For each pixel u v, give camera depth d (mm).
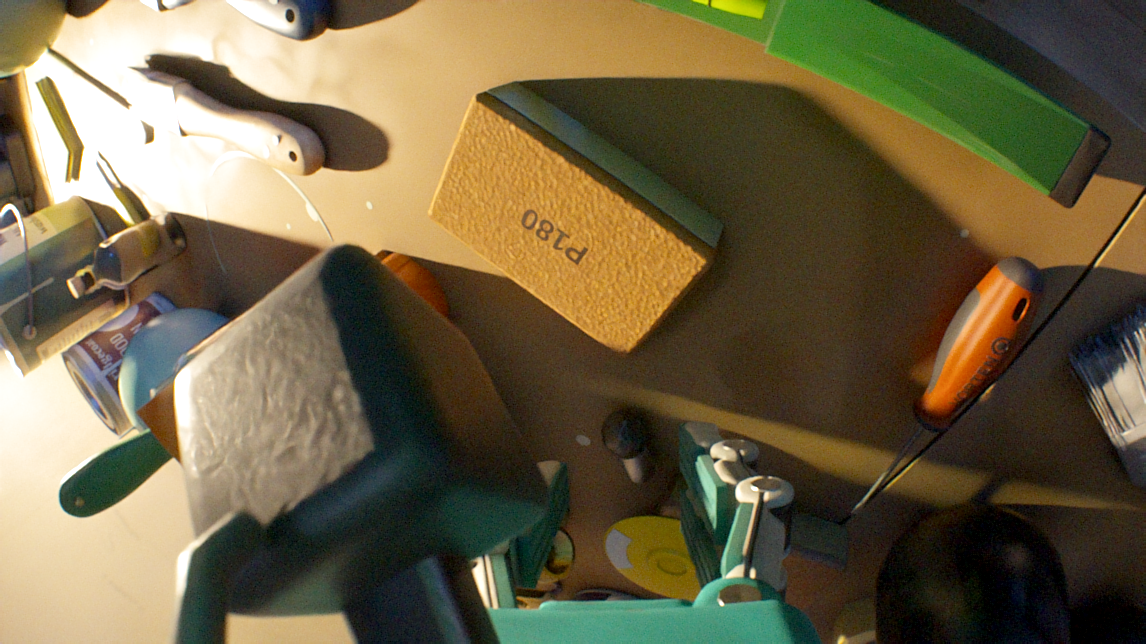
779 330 208
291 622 412
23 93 416
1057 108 89
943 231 161
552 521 165
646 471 263
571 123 190
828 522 252
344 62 219
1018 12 582
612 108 187
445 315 273
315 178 265
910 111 106
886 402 204
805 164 170
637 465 259
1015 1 576
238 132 250
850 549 257
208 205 322
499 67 194
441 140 222
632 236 181
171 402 166
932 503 220
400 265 260
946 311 174
